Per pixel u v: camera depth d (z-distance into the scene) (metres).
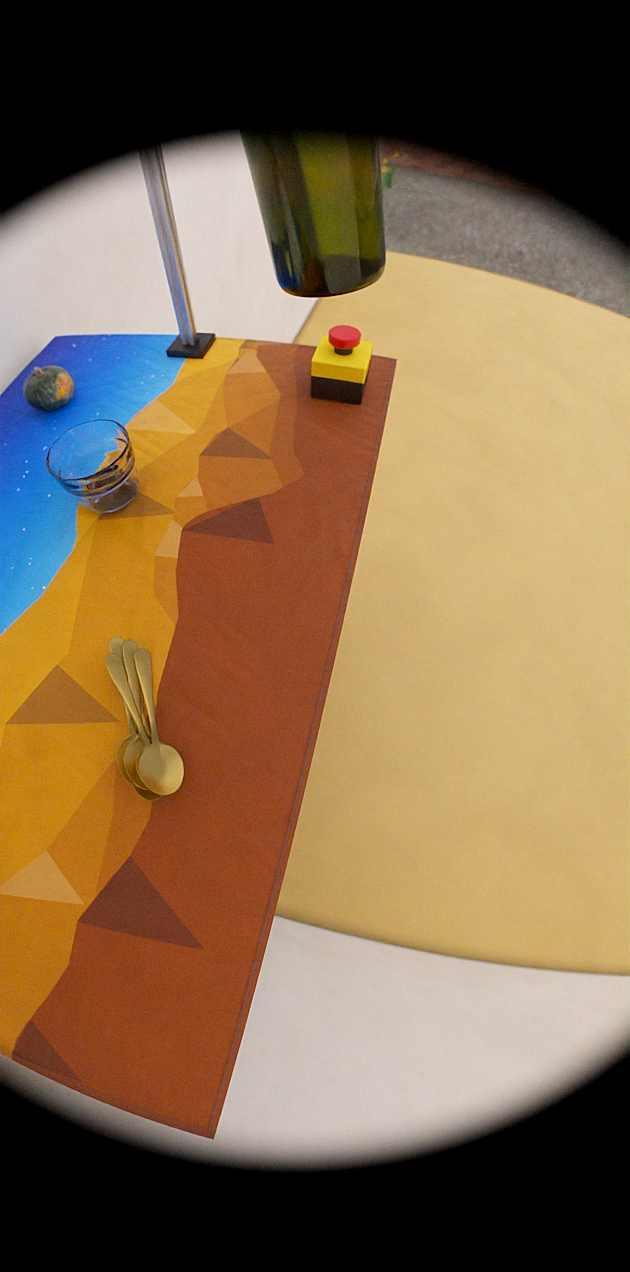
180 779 0.289
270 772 0.320
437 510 1.562
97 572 0.390
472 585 1.435
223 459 0.444
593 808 1.141
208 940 0.274
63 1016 0.247
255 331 1.485
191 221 0.824
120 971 0.263
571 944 0.992
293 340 2.022
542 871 1.080
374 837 1.133
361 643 1.355
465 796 1.170
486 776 1.190
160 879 0.290
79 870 0.291
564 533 1.529
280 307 1.656
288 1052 0.444
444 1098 0.379
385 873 1.095
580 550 1.499
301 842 1.130
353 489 0.426
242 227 1.067
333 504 0.418
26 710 0.339
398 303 2.213
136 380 0.507
